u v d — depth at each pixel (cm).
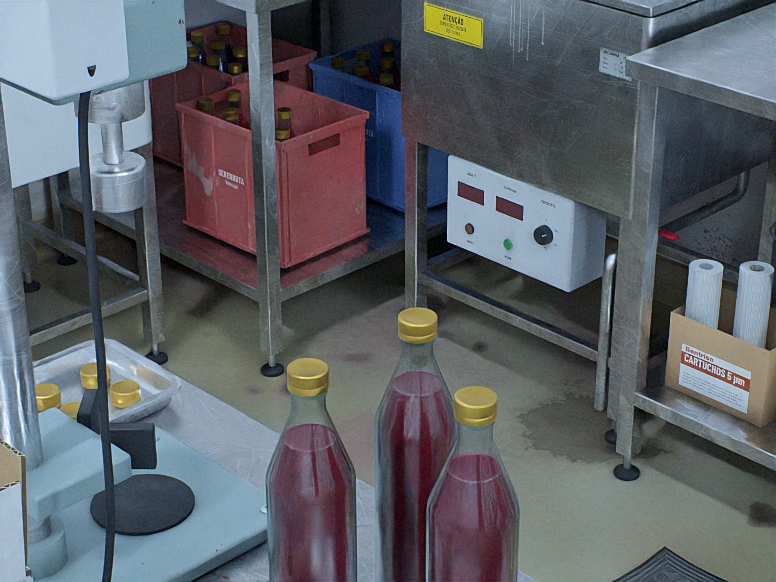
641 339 311.0
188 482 162.7
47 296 396.0
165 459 166.4
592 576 297.0
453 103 337.2
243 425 175.6
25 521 100.8
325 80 394.5
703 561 301.0
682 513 314.6
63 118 325.2
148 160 345.5
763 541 306.4
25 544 101.4
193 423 176.0
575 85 311.7
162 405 177.8
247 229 367.9
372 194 395.4
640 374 314.8
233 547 153.7
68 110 325.4
